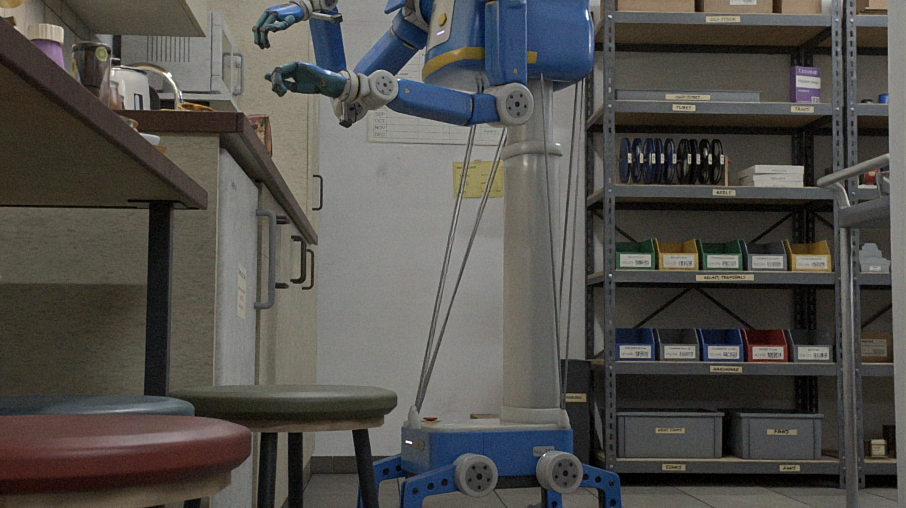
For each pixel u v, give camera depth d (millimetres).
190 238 1939
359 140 4907
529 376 2780
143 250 1932
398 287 4874
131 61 3774
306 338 4046
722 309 4960
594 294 4928
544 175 2820
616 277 4465
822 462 4468
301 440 1680
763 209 4978
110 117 1140
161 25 3419
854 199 4547
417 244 4892
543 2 2763
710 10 4620
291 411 1440
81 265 1924
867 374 4504
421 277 4883
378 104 2498
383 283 4871
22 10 2829
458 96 2584
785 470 4456
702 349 4508
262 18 2823
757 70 5044
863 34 4836
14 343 1908
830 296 4995
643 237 4959
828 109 4568
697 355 4493
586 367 4512
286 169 4257
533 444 2714
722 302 4962
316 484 4447
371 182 4898
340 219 4878
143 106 2613
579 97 4983
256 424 1454
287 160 4260
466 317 4884
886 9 4613
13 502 769
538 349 2785
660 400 4915
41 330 1913
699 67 5027
